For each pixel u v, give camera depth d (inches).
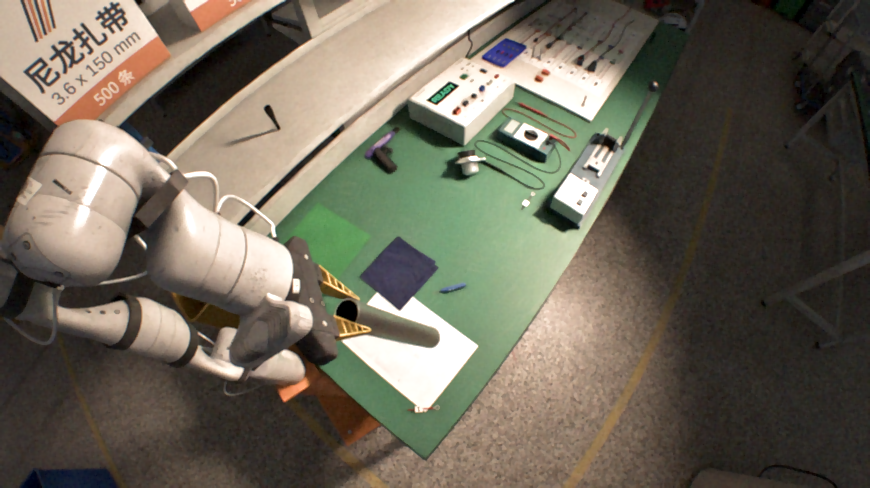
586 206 35.41
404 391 31.48
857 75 51.86
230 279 9.09
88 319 12.61
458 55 49.14
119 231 6.17
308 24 30.04
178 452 55.79
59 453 54.28
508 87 43.47
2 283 8.78
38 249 4.45
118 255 6.29
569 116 45.31
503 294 35.00
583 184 36.65
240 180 22.88
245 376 24.05
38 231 4.42
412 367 32.44
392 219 39.69
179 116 103.20
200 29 13.17
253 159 23.66
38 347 67.24
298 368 33.13
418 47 28.18
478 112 41.05
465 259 36.96
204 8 12.63
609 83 47.61
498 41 53.48
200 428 58.18
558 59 50.60
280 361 29.47
